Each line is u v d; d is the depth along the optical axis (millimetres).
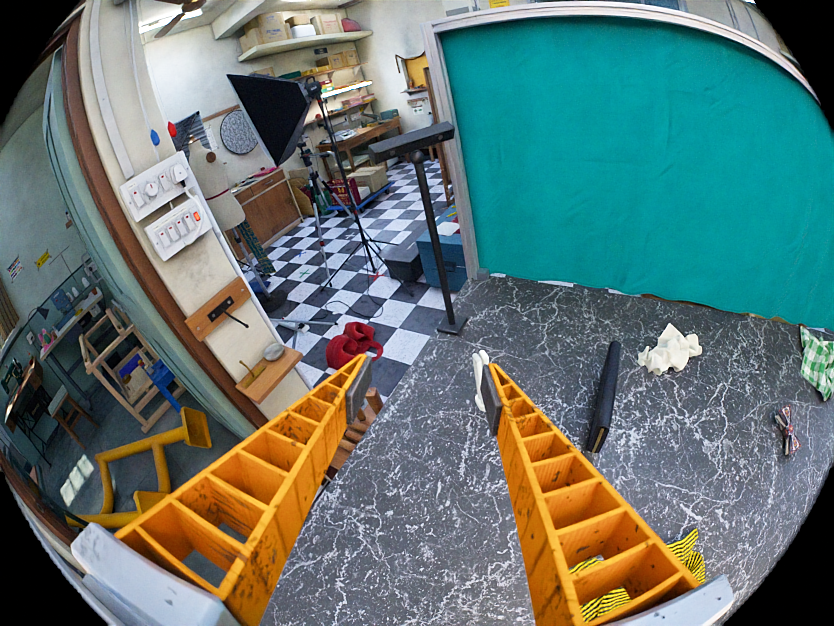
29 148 1323
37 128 1330
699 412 486
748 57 284
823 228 331
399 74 4901
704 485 377
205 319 819
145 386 1902
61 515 557
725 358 547
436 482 539
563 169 692
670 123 500
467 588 382
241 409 1076
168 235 672
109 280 1056
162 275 712
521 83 612
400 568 426
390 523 493
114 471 1580
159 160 621
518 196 793
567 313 790
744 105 369
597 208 708
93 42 333
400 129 5395
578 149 650
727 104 395
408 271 2561
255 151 3888
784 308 529
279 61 3780
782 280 493
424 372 750
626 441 502
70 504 1259
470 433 604
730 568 220
